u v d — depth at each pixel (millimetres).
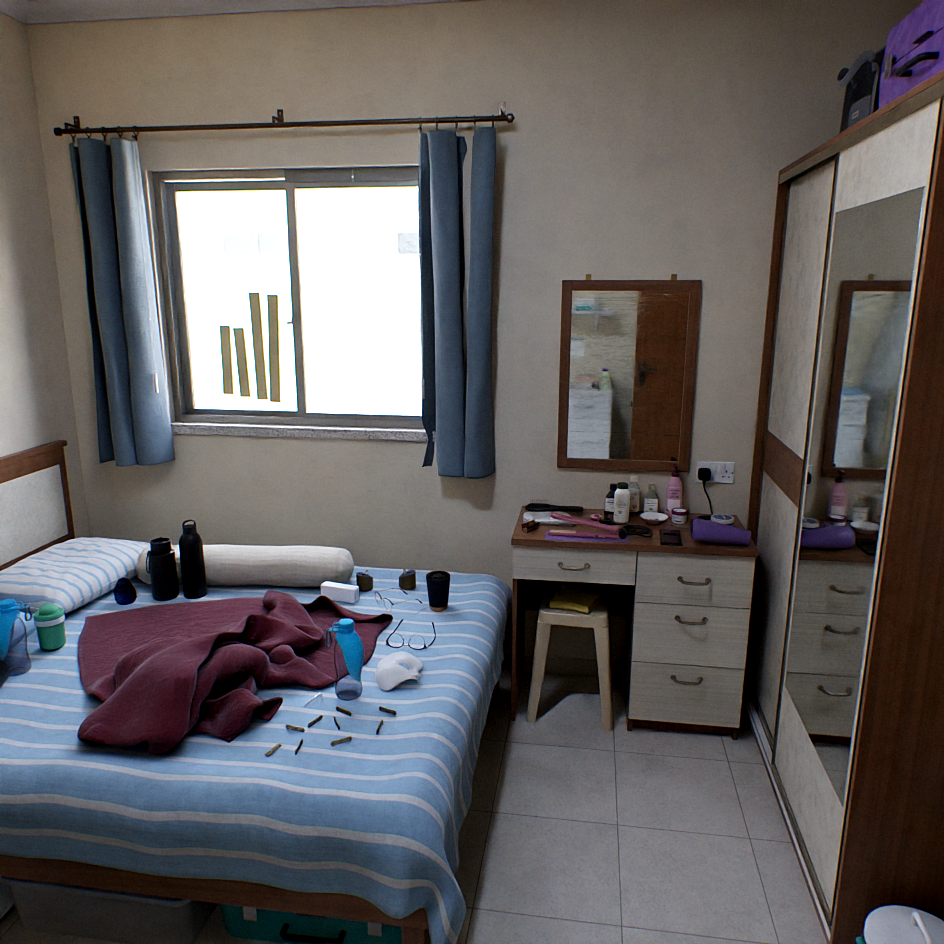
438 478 3248
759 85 2725
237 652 2173
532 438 3147
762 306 2896
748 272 2875
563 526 2933
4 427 3023
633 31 2744
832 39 2658
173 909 2043
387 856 1693
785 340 2724
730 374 2971
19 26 3022
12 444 3068
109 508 3520
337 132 2979
